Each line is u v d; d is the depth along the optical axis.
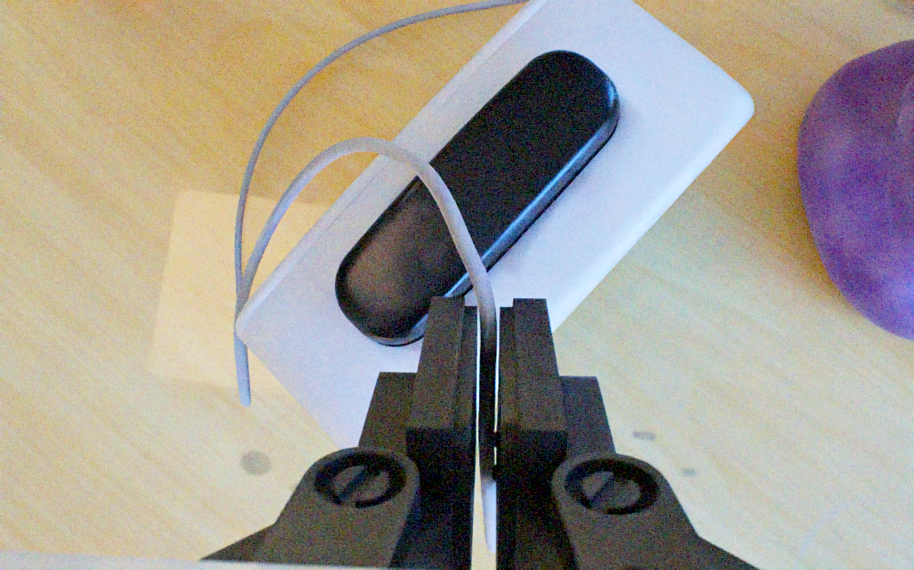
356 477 0.078
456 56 0.274
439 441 0.082
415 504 0.075
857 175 0.218
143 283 0.278
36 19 0.293
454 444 0.084
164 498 0.270
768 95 0.262
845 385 0.250
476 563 0.257
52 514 0.273
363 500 0.075
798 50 0.262
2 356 0.281
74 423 0.276
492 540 0.136
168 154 0.282
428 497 0.083
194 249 0.277
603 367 0.259
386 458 0.081
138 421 0.273
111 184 0.283
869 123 0.220
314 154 0.276
